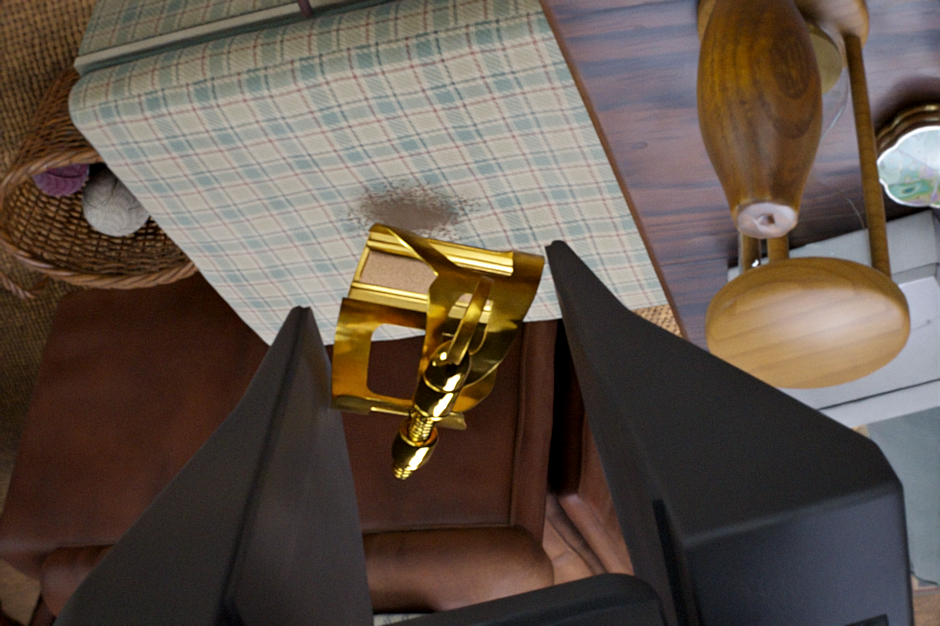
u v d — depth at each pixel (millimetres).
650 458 126
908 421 1105
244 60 1110
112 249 1810
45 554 1824
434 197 1204
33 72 1717
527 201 1216
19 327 2321
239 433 153
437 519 1628
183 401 1863
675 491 120
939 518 1291
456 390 163
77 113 1172
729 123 248
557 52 1045
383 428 1726
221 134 1156
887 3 402
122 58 1179
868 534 114
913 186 458
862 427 2396
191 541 133
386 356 1783
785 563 114
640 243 1246
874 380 519
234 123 1142
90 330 2006
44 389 1977
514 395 1691
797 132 246
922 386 512
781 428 125
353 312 189
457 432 1683
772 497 115
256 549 134
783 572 115
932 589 3074
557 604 109
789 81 248
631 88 449
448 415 166
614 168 489
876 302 327
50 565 1776
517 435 1658
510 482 1625
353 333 189
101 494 1825
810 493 114
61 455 1898
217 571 127
